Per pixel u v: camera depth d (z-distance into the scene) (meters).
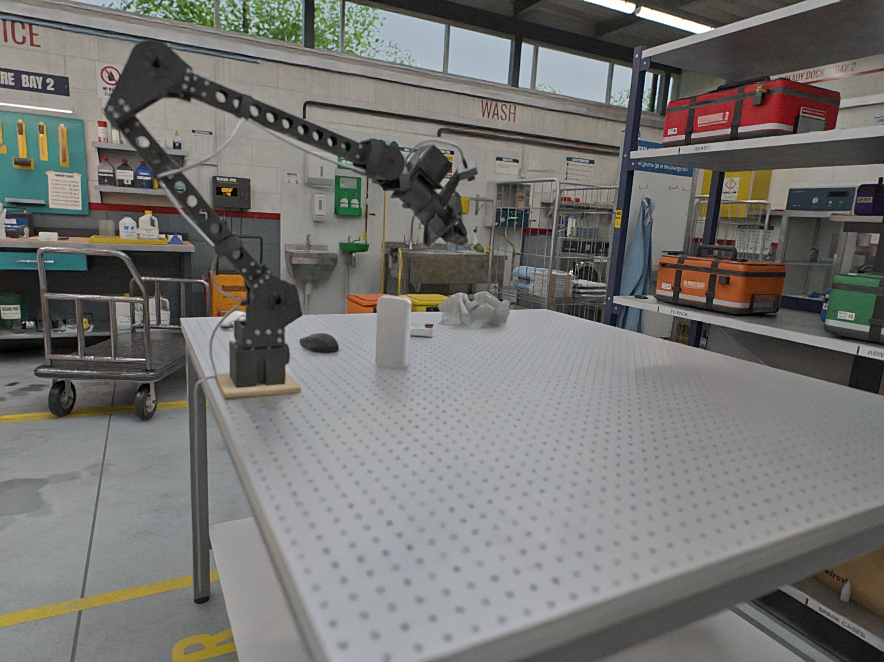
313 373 1.153
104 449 2.837
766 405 1.119
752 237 6.355
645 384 1.221
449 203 1.178
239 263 0.977
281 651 1.289
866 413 1.106
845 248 4.992
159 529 2.169
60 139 4.401
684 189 4.234
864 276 1.631
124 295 4.450
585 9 6.051
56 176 4.435
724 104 2.010
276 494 0.652
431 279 5.413
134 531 2.146
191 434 1.662
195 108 4.795
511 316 2.020
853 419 1.063
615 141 6.840
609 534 0.609
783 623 1.848
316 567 0.522
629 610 0.523
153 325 4.078
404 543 0.569
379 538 0.575
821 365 2.300
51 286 4.588
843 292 1.676
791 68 2.278
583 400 1.080
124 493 2.421
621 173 2.383
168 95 0.877
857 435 0.974
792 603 1.953
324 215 5.365
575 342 1.627
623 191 2.377
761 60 2.200
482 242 6.289
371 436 0.841
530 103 6.162
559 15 6.221
